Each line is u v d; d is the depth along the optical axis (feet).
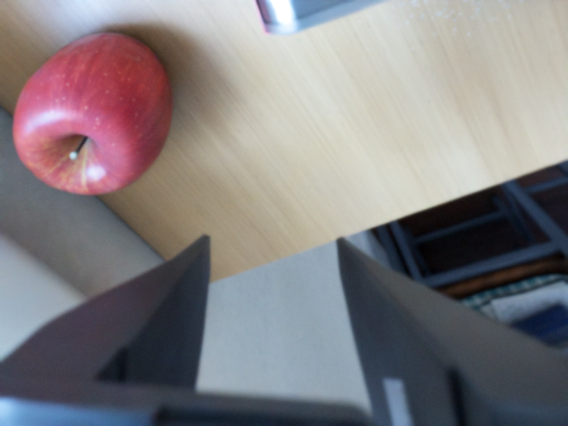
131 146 0.490
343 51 0.637
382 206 0.792
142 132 0.497
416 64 0.638
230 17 0.624
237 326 1.059
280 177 0.776
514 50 0.615
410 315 0.215
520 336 0.191
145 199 0.833
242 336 1.055
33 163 0.504
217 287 1.071
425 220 4.576
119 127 0.475
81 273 0.720
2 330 0.487
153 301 0.239
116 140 0.478
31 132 0.474
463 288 2.946
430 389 0.187
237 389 0.928
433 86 0.655
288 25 0.275
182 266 0.304
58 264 0.688
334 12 0.267
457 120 0.683
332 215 0.815
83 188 0.526
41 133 0.474
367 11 0.602
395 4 0.594
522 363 0.168
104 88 0.481
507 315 2.875
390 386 0.239
